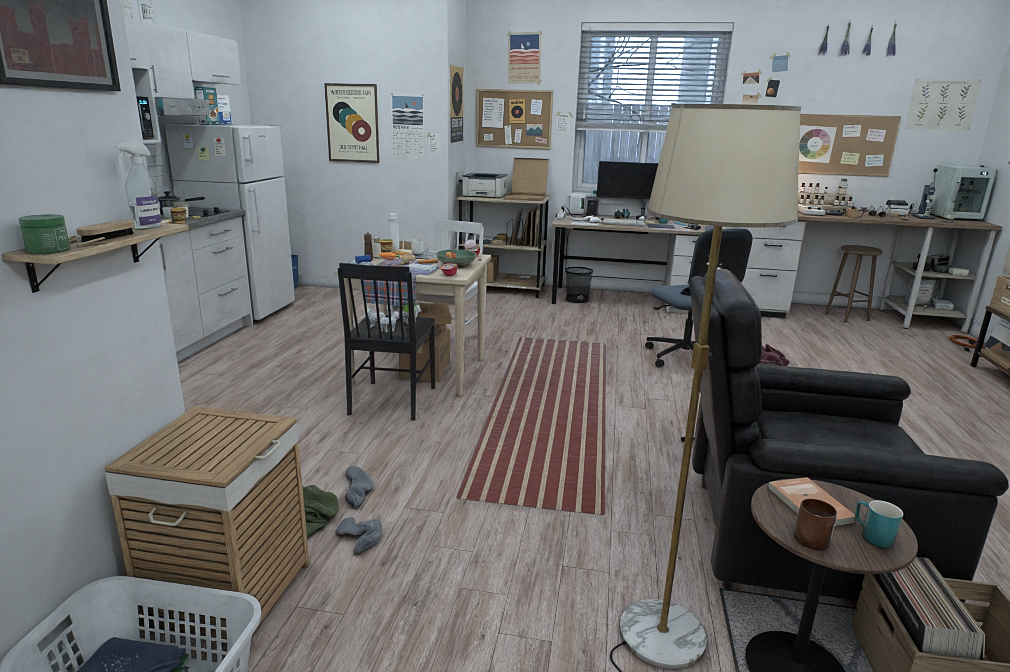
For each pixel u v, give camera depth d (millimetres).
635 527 2646
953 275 5165
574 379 4103
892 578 1928
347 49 5378
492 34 5733
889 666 1876
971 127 5282
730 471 2110
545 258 6253
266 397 3743
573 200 5945
